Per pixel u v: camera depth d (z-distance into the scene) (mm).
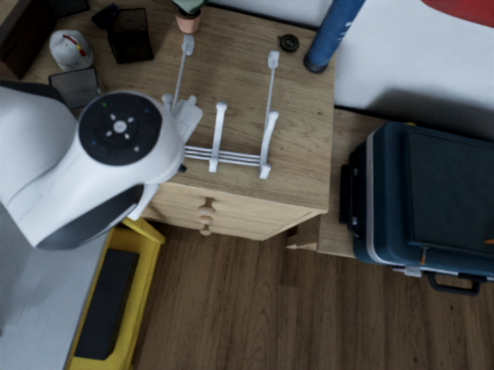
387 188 837
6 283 494
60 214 284
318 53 709
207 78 711
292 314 1295
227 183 620
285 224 875
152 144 290
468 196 831
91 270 523
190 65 717
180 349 1179
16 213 289
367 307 1357
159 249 1309
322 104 736
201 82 704
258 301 1294
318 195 643
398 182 850
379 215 836
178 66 710
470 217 806
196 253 1328
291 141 683
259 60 757
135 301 1094
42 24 650
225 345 1209
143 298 1117
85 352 934
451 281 1468
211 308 1253
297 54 785
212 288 1284
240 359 1199
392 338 1323
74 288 508
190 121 498
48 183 283
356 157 1063
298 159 668
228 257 1344
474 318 1416
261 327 1256
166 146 311
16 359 457
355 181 1031
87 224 297
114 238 1165
